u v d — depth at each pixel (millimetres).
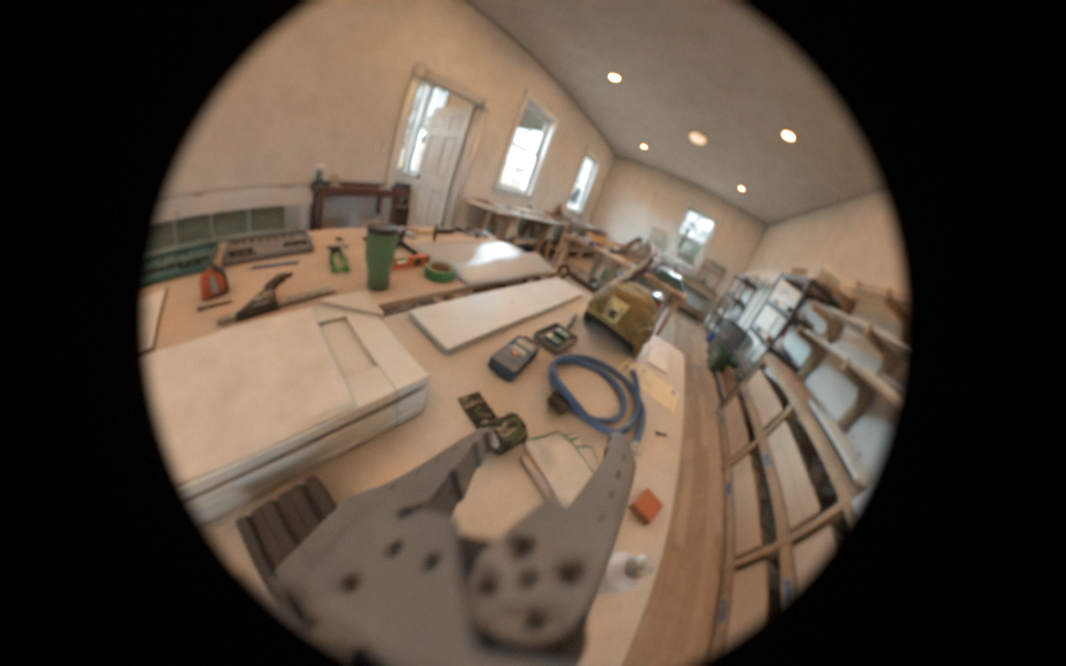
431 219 3218
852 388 776
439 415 379
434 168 2943
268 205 1093
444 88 1848
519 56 2093
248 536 91
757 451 1155
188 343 156
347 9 665
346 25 772
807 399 980
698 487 1178
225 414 142
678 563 726
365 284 591
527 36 1751
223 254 390
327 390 245
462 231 1372
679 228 5434
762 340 1884
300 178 1366
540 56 2160
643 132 3492
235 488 115
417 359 468
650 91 2105
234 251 443
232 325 286
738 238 4523
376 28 952
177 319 200
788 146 1390
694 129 2452
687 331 4136
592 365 638
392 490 57
